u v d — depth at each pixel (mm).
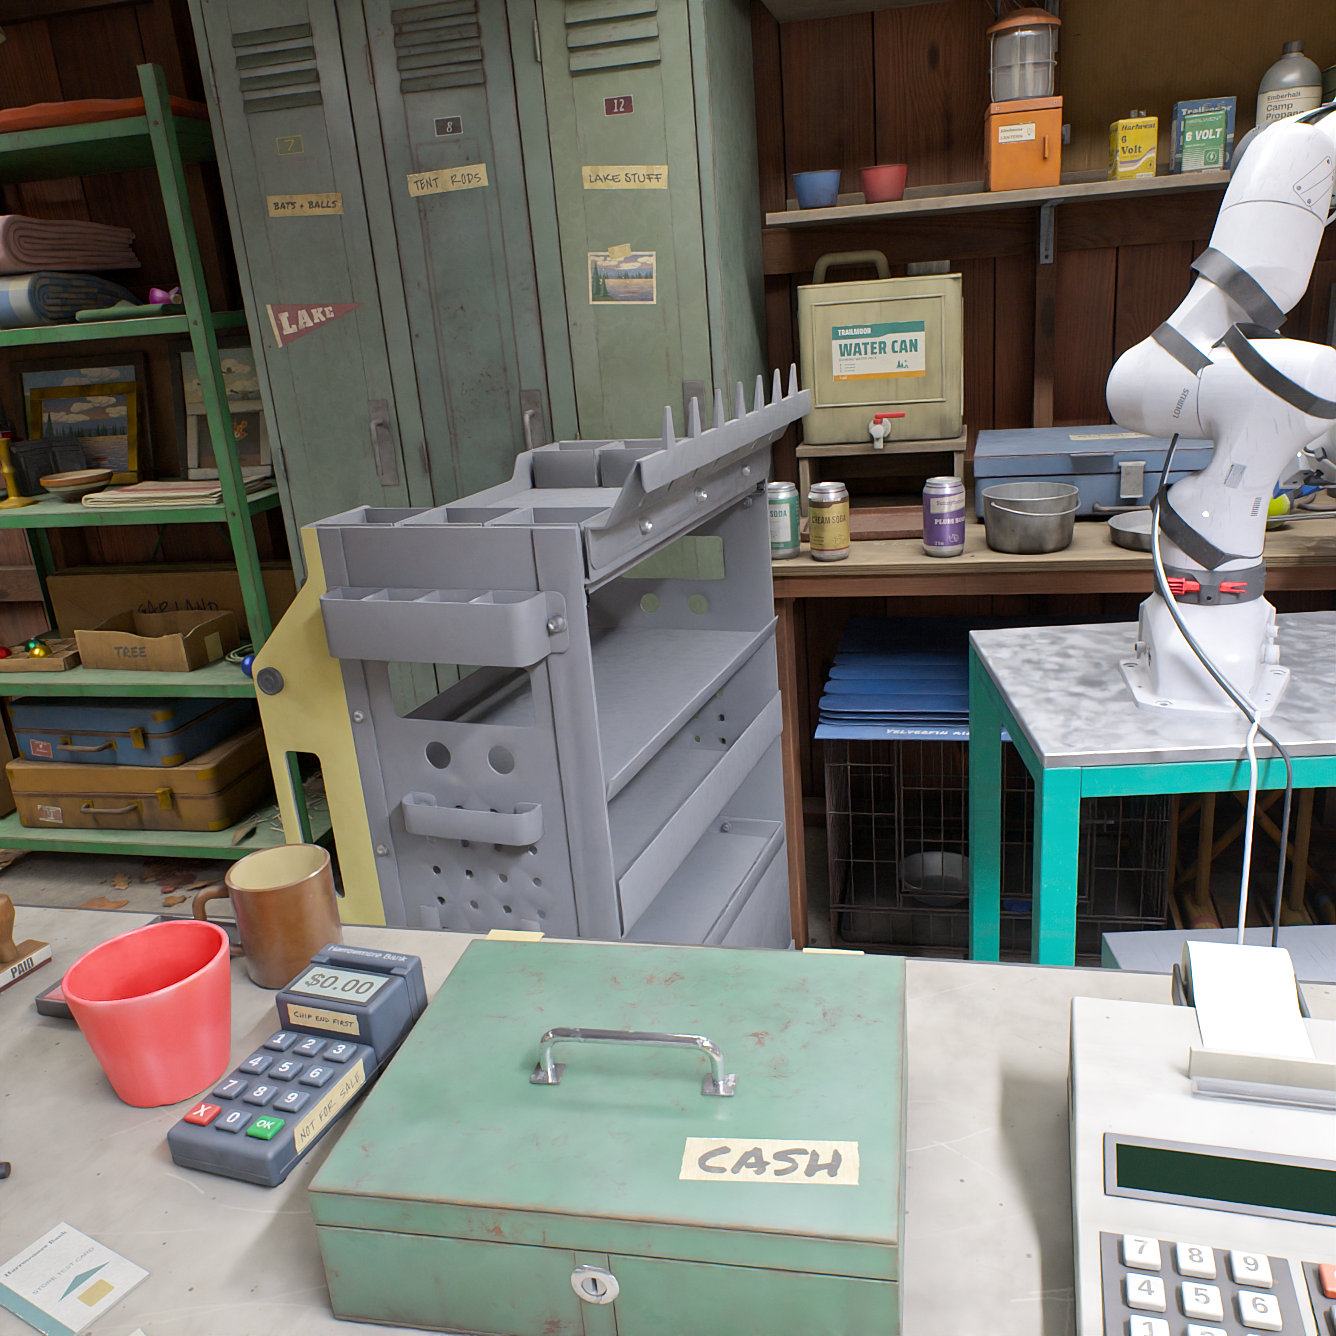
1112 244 2288
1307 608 2465
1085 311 2380
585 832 1306
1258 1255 578
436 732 1341
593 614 1963
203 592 2805
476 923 1412
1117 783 1228
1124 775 1225
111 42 2665
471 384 2151
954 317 2142
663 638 1871
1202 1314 551
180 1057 805
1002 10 2244
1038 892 1283
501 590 1242
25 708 2749
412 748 1361
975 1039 819
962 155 2340
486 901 1395
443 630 1221
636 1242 572
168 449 2851
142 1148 778
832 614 2708
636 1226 568
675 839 1472
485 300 2094
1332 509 1993
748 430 1450
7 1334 642
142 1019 781
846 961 761
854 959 763
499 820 1305
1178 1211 607
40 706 2738
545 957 794
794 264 2436
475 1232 590
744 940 1782
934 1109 755
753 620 1862
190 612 2771
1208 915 2151
